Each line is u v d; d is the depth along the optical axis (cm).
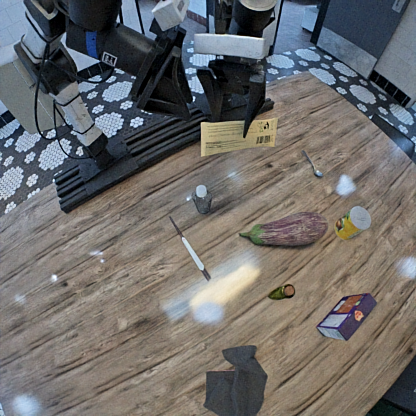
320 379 47.3
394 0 142.8
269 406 44.8
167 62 22.2
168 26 18.6
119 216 68.8
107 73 227.3
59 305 55.6
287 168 77.1
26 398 42.0
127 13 187.5
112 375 47.9
